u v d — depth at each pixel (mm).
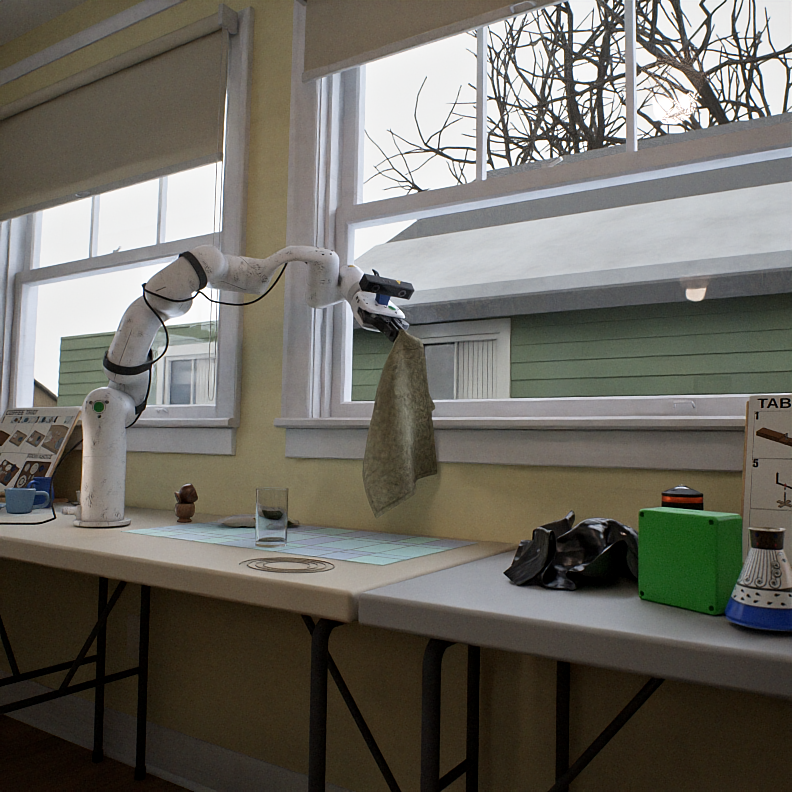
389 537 1566
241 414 1973
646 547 967
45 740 2251
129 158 2245
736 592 824
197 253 1641
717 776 1291
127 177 2244
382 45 1749
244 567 1170
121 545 1379
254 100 2026
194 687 2003
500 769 1512
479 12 1611
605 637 810
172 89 2161
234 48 2066
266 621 1879
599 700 1413
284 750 1820
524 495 1524
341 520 1772
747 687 730
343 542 1475
